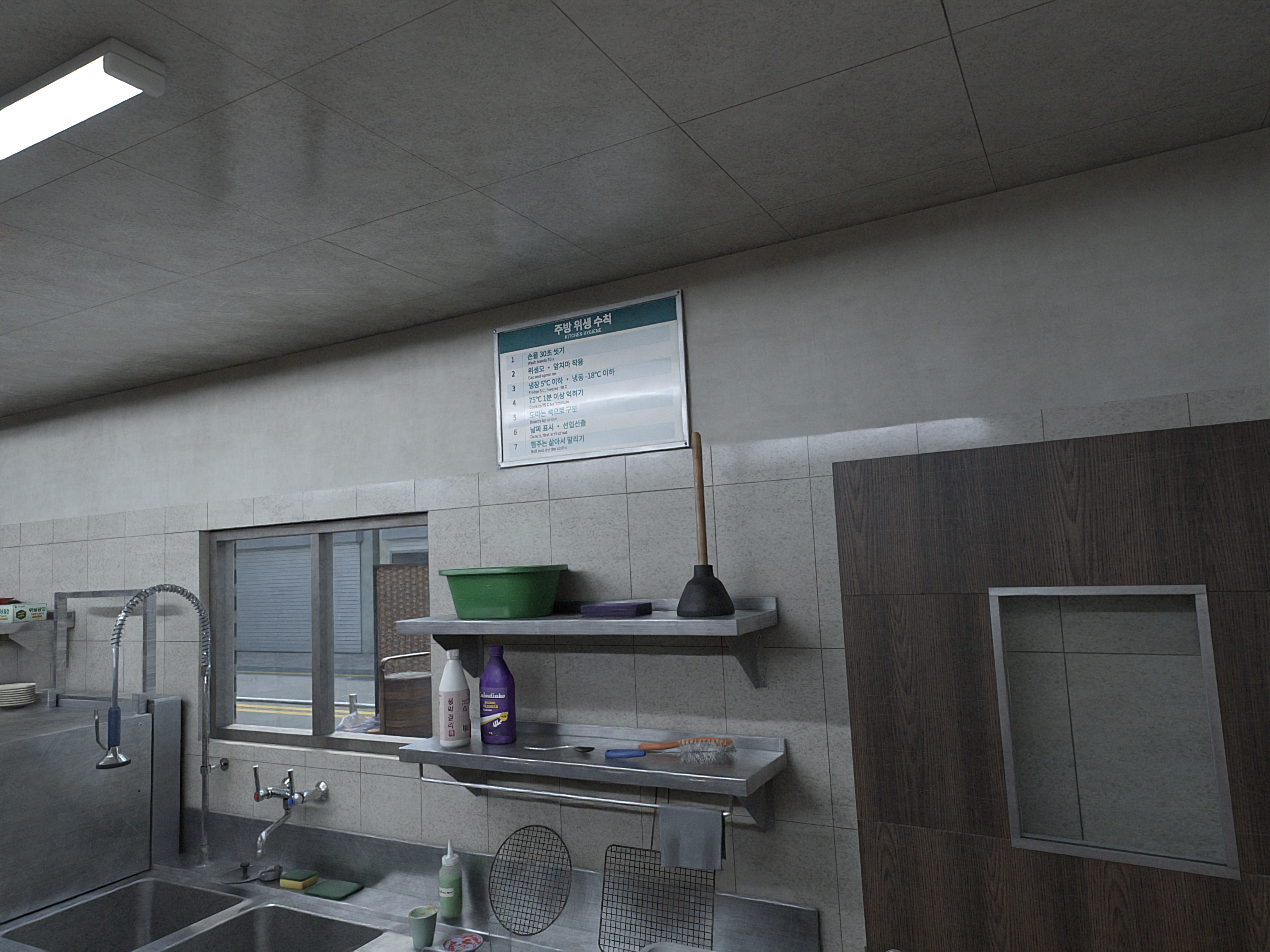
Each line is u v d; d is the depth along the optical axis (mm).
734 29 1203
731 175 1665
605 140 1502
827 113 1447
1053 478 1580
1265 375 1574
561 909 2153
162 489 3190
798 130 1501
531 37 1199
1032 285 1770
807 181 1710
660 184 1690
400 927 2314
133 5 1105
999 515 1626
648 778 1852
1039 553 1586
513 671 2363
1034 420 1754
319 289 2232
